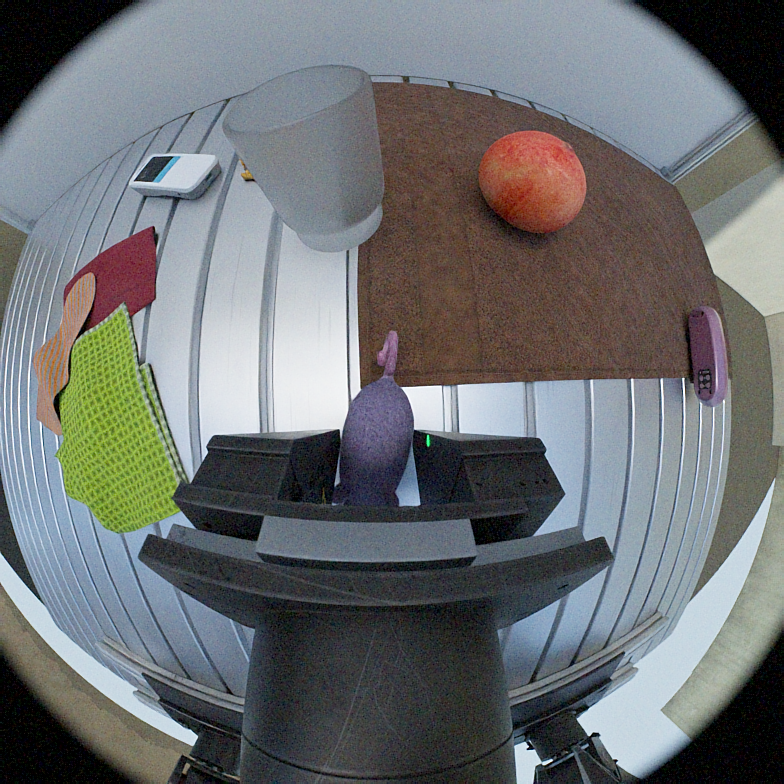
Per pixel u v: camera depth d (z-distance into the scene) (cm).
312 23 9.3
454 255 17.4
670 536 18.0
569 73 12.2
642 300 18.2
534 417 17.7
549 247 17.8
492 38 10.7
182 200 17.1
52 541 14.4
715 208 34.5
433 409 17.3
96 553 15.2
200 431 16.6
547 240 17.9
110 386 15.0
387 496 13.6
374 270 17.1
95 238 16.5
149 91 10.2
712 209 36.2
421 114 18.1
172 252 16.9
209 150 17.5
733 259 76.4
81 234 16.4
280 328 17.1
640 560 17.9
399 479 14.6
